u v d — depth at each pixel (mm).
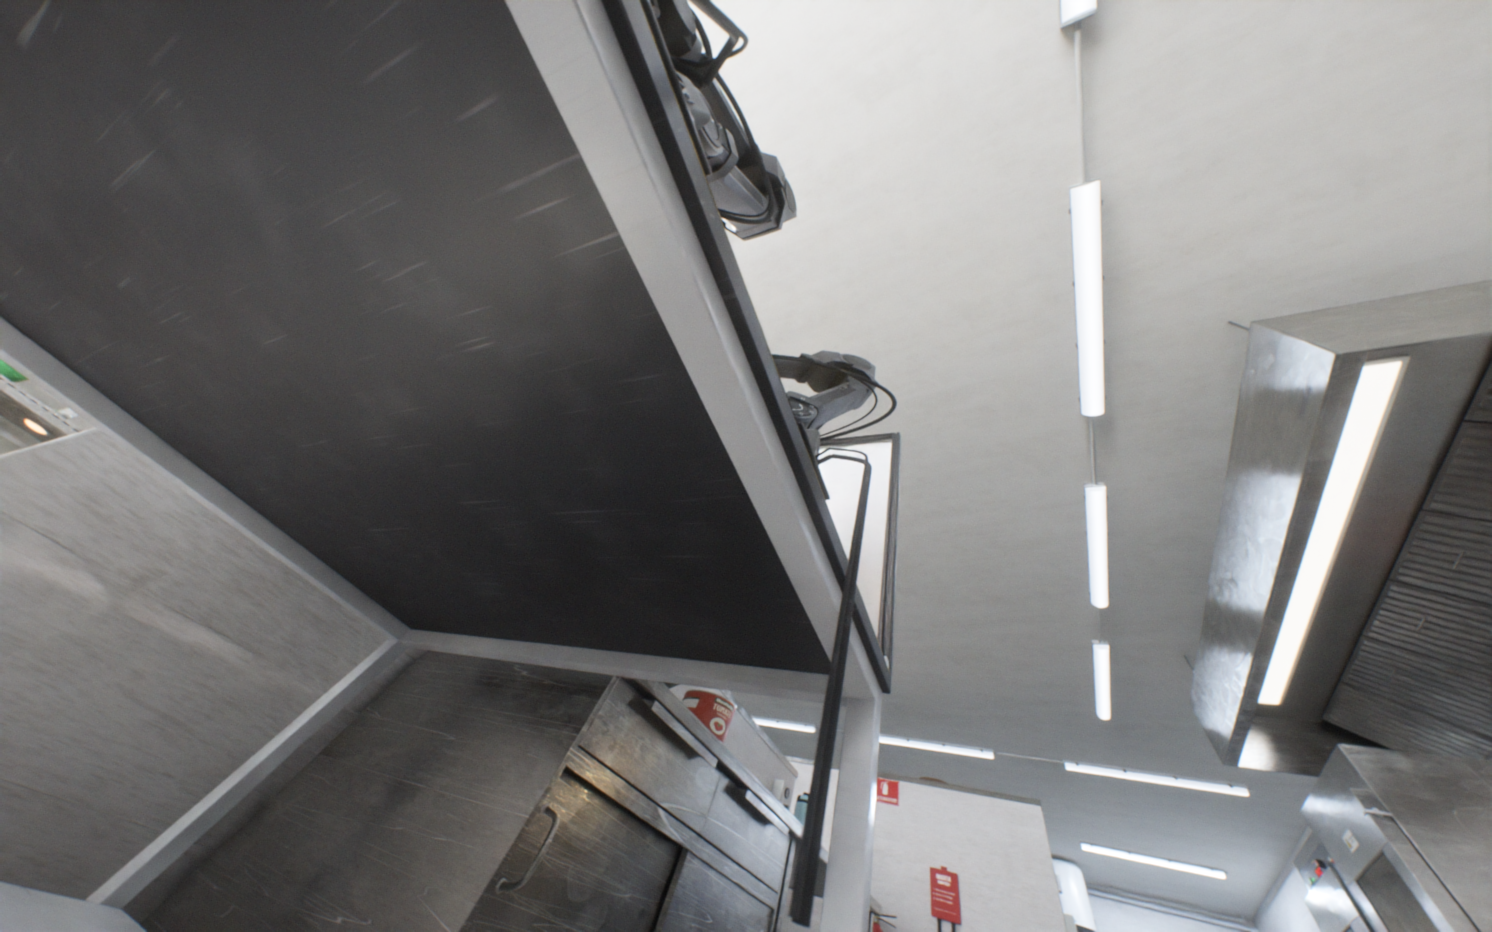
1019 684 3895
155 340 619
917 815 3700
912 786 3890
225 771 964
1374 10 1316
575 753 872
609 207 307
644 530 594
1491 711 2013
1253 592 1953
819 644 657
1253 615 1992
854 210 1986
